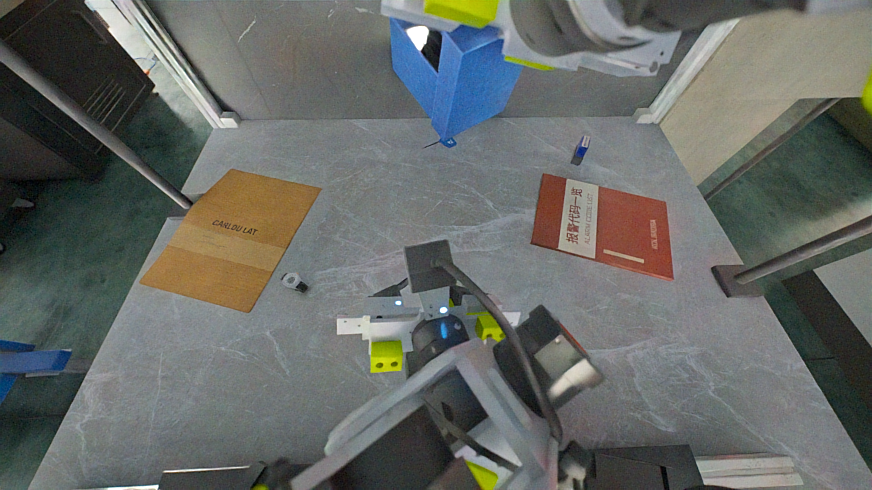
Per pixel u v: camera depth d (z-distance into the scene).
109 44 1.637
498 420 0.154
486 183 0.651
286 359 0.462
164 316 0.492
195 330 0.481
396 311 0.299
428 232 0.584
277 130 0.723
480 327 0.297
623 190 0.648
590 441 0.416
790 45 0.718
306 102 0.704
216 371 0.451
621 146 0.718
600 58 0.177
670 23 0.090
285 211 0.598
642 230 0.584
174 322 0.487
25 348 0.978
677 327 0.499
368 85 0.673
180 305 0.502
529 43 0.151
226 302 0.502
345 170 0.662
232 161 0.669
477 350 0.190
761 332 0.497
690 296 0.527
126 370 0.450
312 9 0.543
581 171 0.674
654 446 0.384
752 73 0.776
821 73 0.790
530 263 0.554
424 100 0.300
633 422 0.428
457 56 0.213
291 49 0.600
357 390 0.442
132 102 1.755
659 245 0.567
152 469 0.391
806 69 0.776
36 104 1.312
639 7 0.082
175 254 0.545
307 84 0.665
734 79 0.788
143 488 0.372
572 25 0.113
